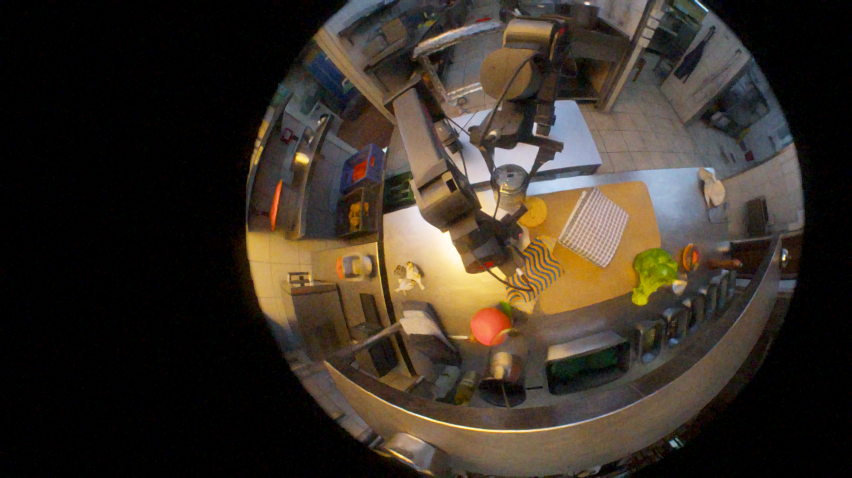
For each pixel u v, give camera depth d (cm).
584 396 34.1
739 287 30.2
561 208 46.0
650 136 151.3
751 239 26.5
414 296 42.5
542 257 42.8
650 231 44.1
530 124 23.0
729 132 145.9
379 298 42.1
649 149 147.9
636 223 44.7
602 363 30.5
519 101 19.6
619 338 32.3
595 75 136.1
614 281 41.9
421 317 35.0
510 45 13.1
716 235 42.7
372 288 42.7
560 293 41.9
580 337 39.5
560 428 7.7
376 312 40.3
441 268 44.1
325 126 40.4
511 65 12.3
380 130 164.9
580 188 46.9
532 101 21.9
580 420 8.1
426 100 23.4
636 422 6.6
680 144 150.1
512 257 27.9
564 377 30.8
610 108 150.9
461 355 38.9
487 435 7.4
